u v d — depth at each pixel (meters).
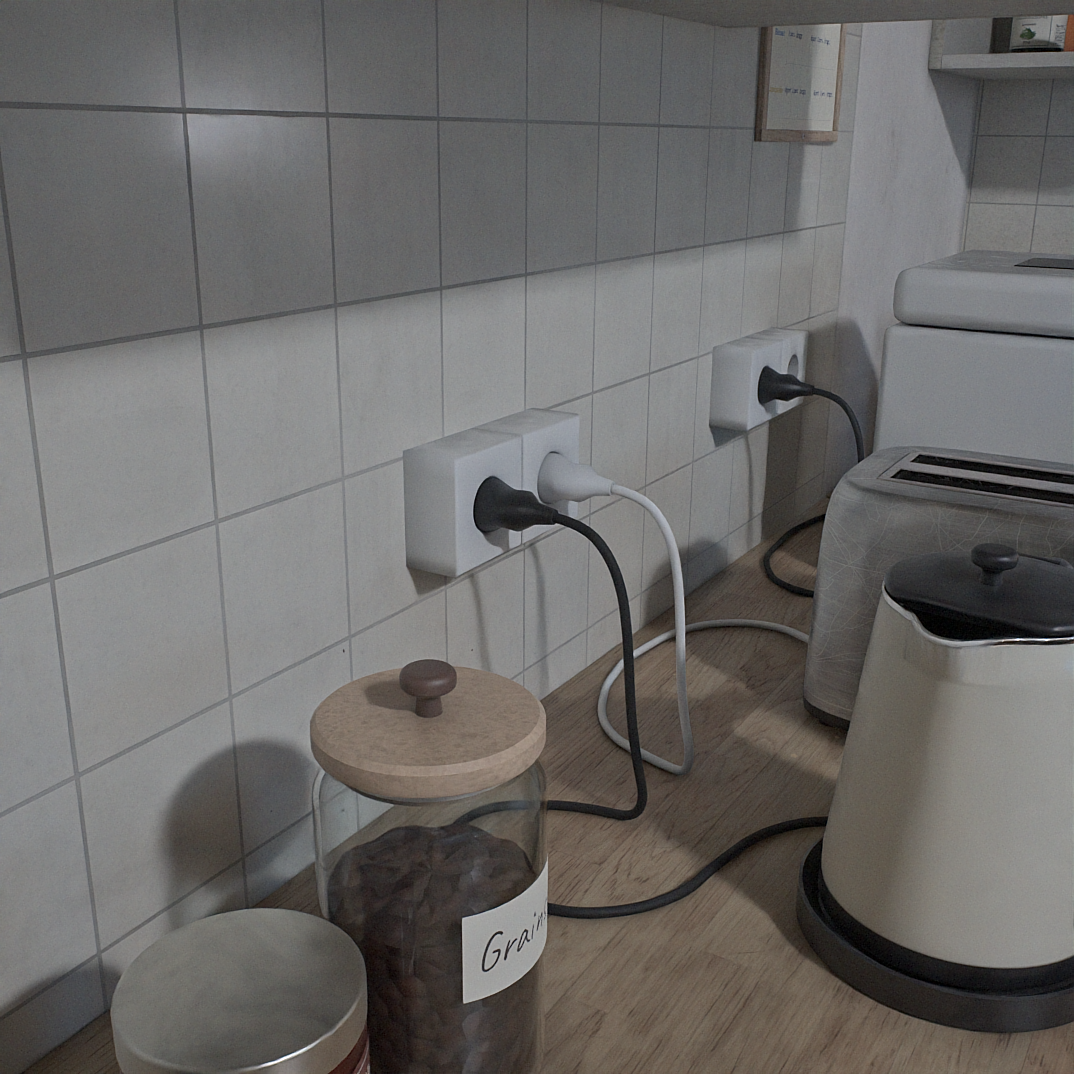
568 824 0.822
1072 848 0.625
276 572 0.701
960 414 1.152
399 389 0.771
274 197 0.648
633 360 1.047
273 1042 0.432
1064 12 0.932
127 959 0.652
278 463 0.686
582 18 0.881
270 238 0.651
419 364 0.784
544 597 0.983
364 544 0.767
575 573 1.023
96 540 0.586
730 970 0.679
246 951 0.480
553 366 0.932
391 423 0.770
